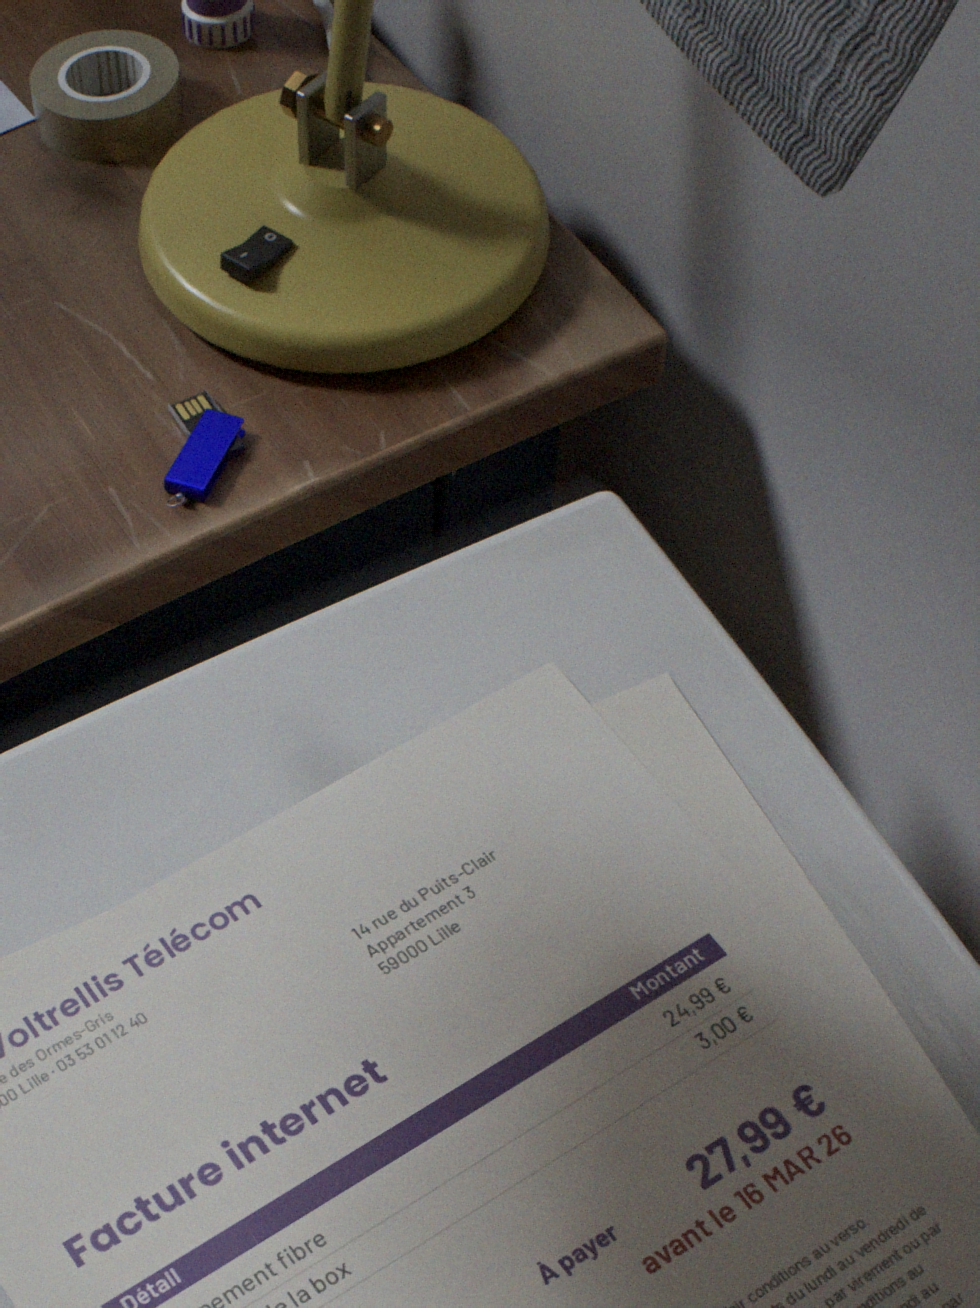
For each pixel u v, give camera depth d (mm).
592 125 654
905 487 614
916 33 193
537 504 742
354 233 629
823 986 548
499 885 560
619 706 582
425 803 570
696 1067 540
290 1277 520
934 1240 522
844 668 700
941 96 500
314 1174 530
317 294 624
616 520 608
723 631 594
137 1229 525
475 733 578
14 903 562
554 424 654
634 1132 534
